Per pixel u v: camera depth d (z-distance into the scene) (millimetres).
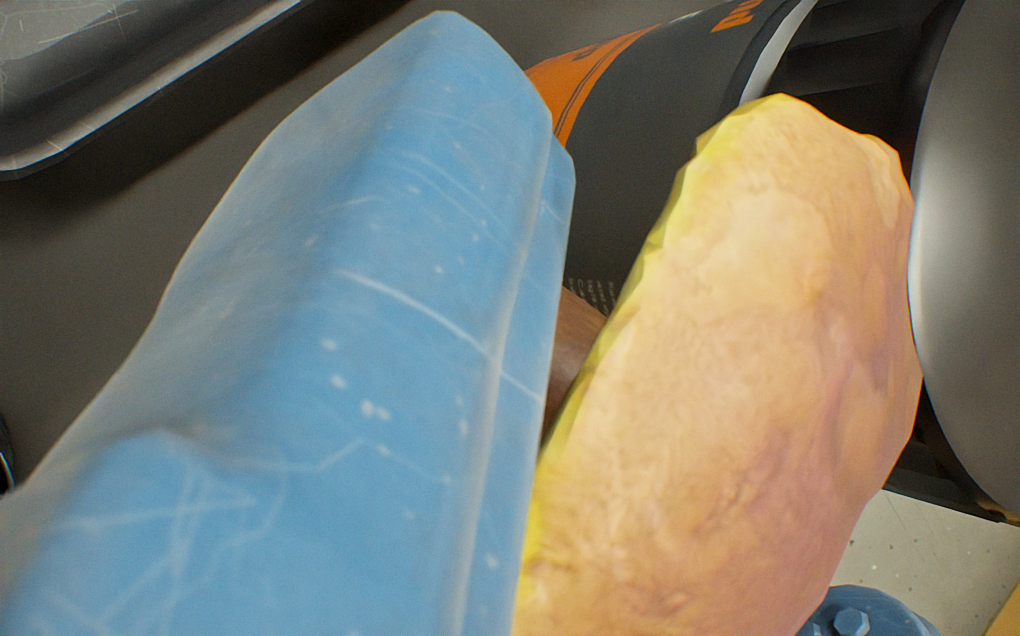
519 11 183
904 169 88
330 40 165
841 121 96
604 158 131
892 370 54
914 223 88
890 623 75
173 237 154
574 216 136
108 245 149
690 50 125
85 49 141
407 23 172
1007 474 99
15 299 143
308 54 163
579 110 142
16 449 146
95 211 148
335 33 165
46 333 146
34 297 145
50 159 113
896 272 52
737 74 113
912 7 94
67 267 147
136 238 151
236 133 158
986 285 94
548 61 175
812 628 78
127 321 152
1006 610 1840
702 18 133
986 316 94
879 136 90
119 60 140
